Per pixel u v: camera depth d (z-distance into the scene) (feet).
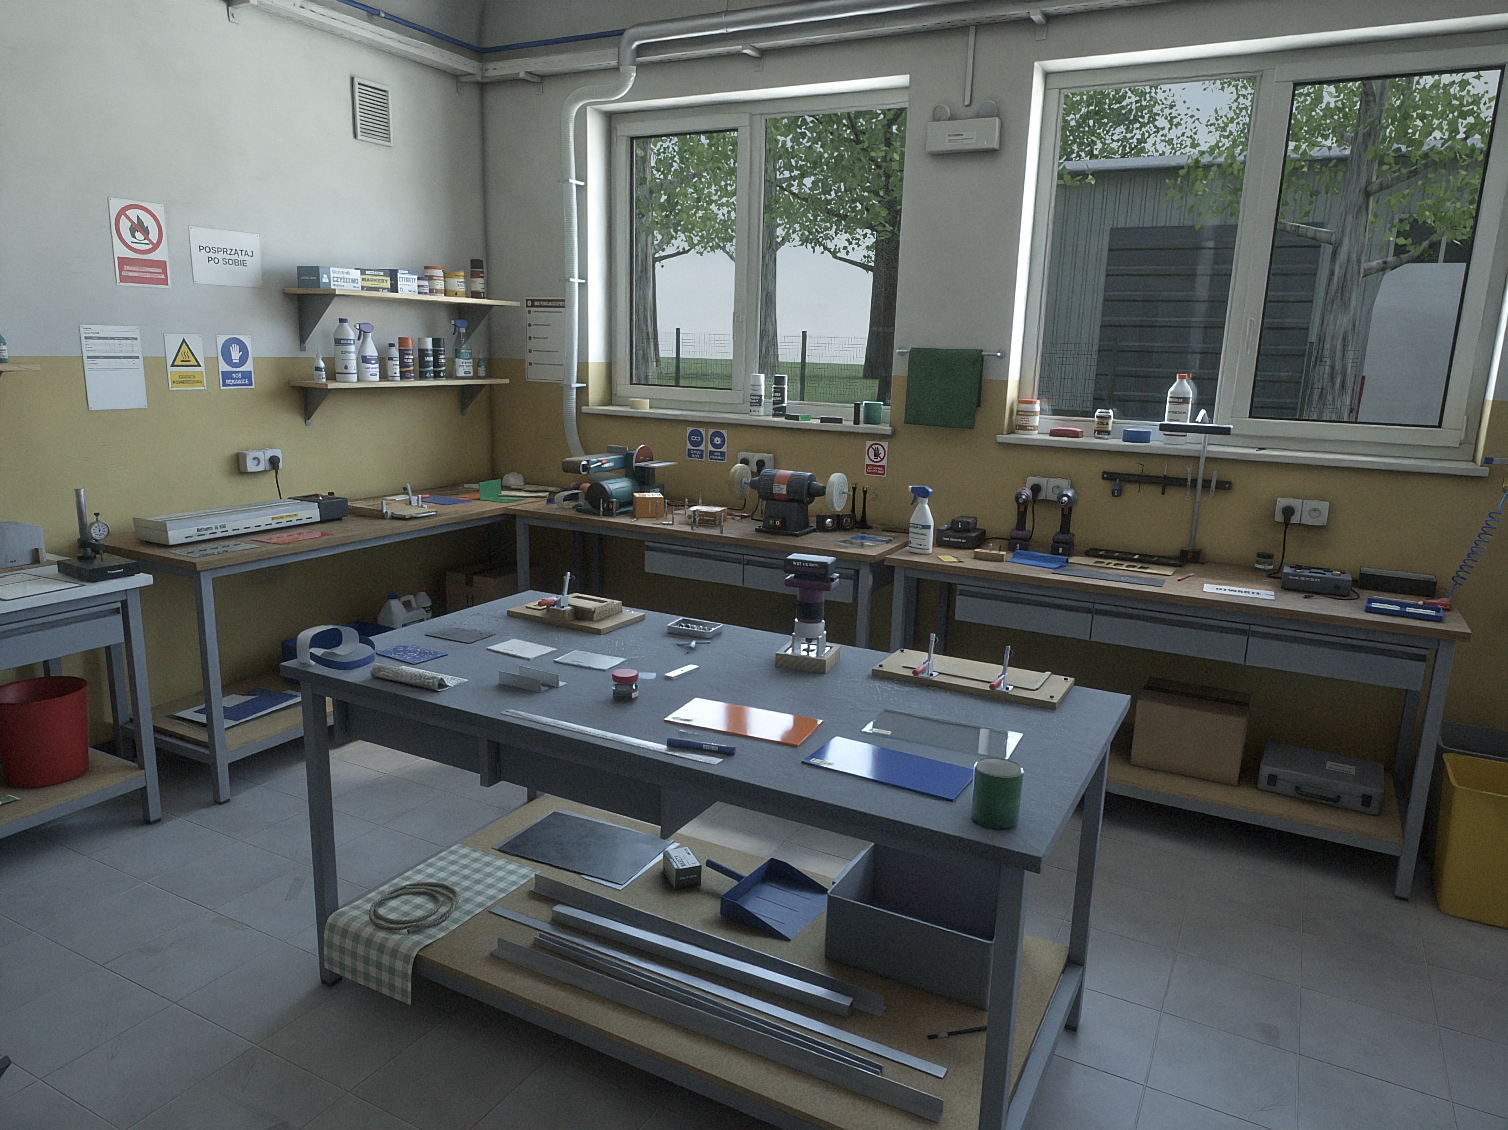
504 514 15.379
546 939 8.158
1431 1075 7.946
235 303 13.441
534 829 9.996
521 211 16.795
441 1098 7.385
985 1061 5.774
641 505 14.577
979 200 13.312
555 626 9.242
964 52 13.080
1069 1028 8.330
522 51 16.240
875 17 13.162
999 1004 5.670
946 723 7.142
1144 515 13.029
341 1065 7.689
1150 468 12.897
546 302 16.870
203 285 13.031
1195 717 11.597
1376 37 11.400
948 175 13.443
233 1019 8.166
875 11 12.944
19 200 11.116
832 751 6.548
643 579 16.936
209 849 10.796
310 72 13.983
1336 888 10.687
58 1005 8.282
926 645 14.754
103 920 9.469
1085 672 13.736
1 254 11.030
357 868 10.494
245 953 9.026
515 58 16.325
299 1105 7.285
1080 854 8.021
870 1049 7.030
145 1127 7.054
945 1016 7.415
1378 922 10.069
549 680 7.676
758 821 11.771
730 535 13.470
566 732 6.776
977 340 13.640
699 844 9.828
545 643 8.722
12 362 11.098
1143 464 12.927
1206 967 9.236
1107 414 13.318
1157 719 11.797
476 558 18.014
